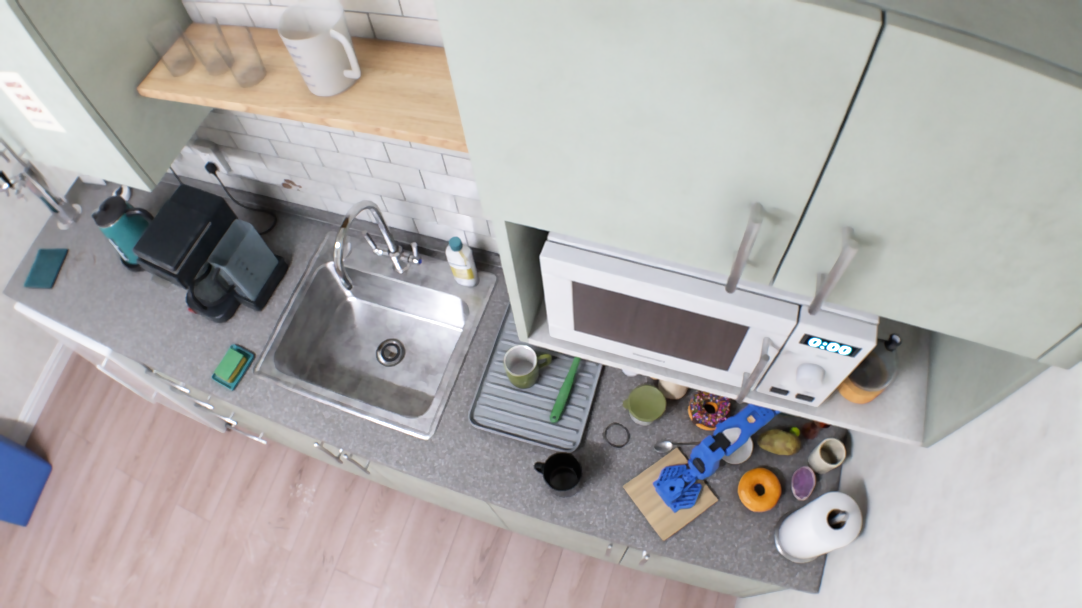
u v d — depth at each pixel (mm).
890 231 553
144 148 1221
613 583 2162
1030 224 472
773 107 483
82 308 1788
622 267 856
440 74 1075
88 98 1039
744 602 1967
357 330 1894
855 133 473
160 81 1149
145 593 2182
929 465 958
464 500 1815
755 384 996
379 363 1837
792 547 1280
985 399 788
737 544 1365
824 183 534
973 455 814
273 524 2321
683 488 1387
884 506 1099
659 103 523
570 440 1509
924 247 552
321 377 1825
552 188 678
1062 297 528
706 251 684
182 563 2246
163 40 1180
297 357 1779
